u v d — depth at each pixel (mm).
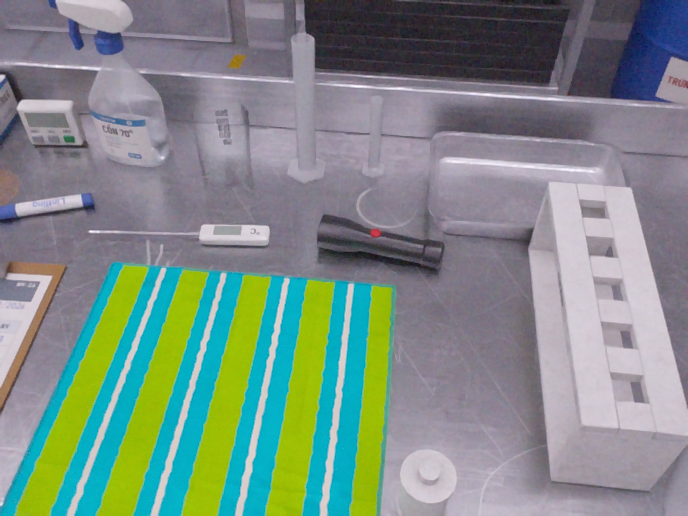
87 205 885
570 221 719
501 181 923
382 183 922
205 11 2698
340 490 637
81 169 940
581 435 575
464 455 661
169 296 788
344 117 975
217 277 809
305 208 889
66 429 678
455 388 711
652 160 955
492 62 2061
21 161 951
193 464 654
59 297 790
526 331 759
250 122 1001
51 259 829
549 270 808
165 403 697
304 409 693
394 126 977
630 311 640
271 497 632
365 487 639
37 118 936
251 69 2674
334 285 801
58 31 2843
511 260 829
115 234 858
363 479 644
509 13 1940
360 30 2032
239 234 836
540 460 658
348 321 767
